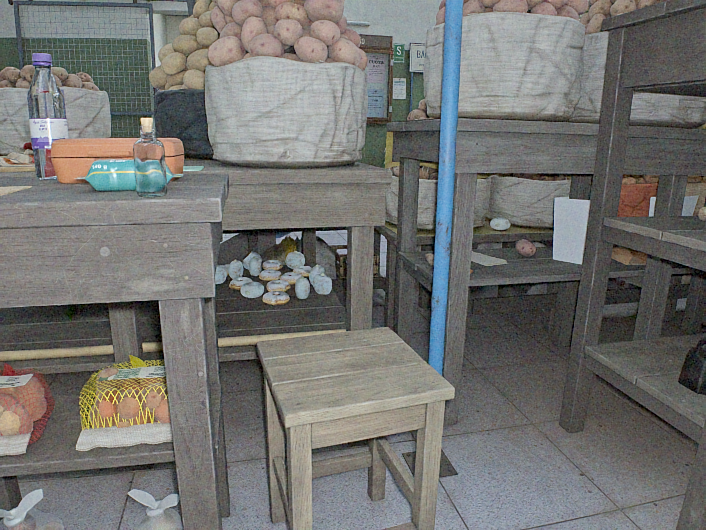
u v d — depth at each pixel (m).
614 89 1.252
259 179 1.146
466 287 1.442
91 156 0.811
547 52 1.302
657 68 1.123
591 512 1.176
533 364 1.980
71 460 0.793
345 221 1.238
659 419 1.578
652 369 1.274
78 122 1.720
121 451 0.821
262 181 1.149
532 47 1.299
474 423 1.565
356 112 1.271
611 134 1.275
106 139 0.817
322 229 2.453
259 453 1.402
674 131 1.418
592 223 1.366
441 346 1.259
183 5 4.780
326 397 0.838
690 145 1.466
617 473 1.318
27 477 1.262
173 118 1.595
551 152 1.368
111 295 0.660
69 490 1.223
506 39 1.295
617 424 1.553
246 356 1.359
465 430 1.527
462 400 1.704
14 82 1.670
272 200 1.185
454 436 1.495
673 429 1.520
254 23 1.149
